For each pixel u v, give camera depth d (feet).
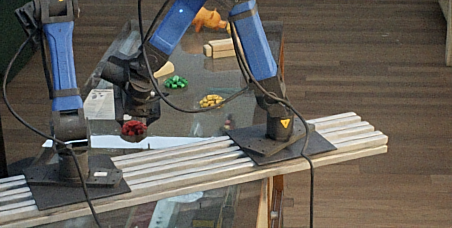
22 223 5.947
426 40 19.025
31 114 15.834
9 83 17.299
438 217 12.125
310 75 17.253
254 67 6.519
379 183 13.084
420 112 15.460
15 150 14.465
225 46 8.961
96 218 5.812
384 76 17.104
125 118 7.640
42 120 15.571
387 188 12.935
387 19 20.464
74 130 6.103
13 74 17.201
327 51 18.518
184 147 6.776
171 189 6.315
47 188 6.163
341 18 20.616
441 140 14.387
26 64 18.283
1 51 16.516
